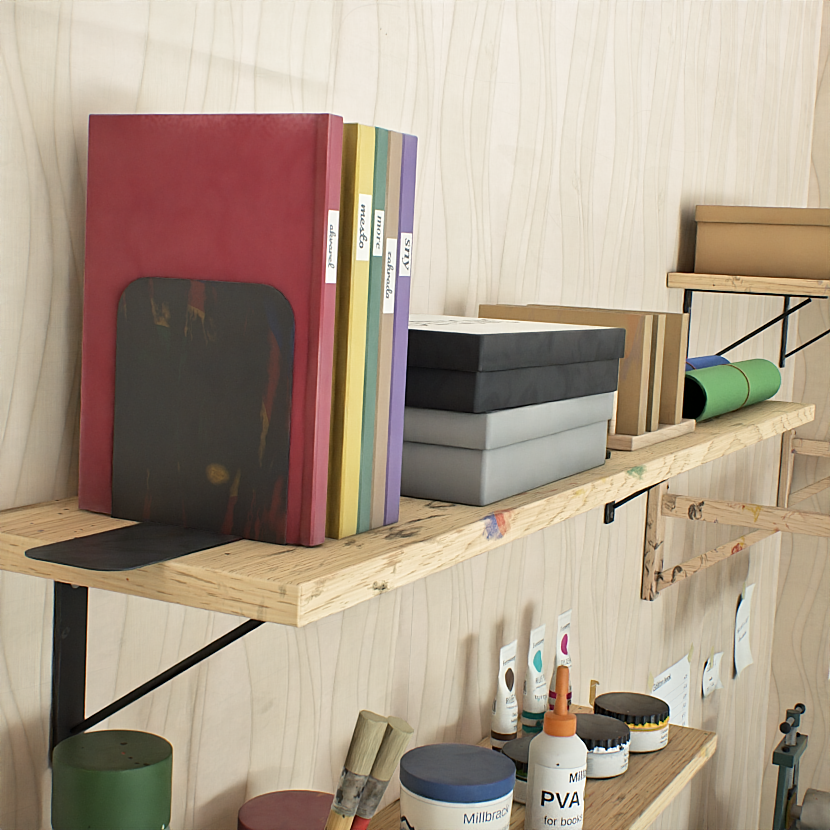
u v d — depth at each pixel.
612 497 0.974
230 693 0.952
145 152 0.702
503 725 1.286
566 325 0.994
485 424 0.806
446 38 1.160
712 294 2.010
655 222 1.730
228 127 0.677
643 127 1.653
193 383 0.695
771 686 2.650
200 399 0.694
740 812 2.515
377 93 1.062
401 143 0.716
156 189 0.700
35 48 0.727
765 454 2.431
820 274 1.744
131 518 0.719
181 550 0.648
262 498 0.680
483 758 1.083
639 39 1.611
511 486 0.852
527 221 1.355
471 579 1.310
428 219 1.160
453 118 1.186
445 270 1.199
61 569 0.659
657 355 1.143
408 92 1.107
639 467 1.027
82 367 0.730
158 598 0.633
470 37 1.201
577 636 1.604
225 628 0.939
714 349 2.048
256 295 0.674
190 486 0.700
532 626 1.468
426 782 1.032
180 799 0.910
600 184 1.535
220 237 0.684
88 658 0.812
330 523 0.700
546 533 1.481
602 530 1.651
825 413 2.570
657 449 1.129
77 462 0.787
